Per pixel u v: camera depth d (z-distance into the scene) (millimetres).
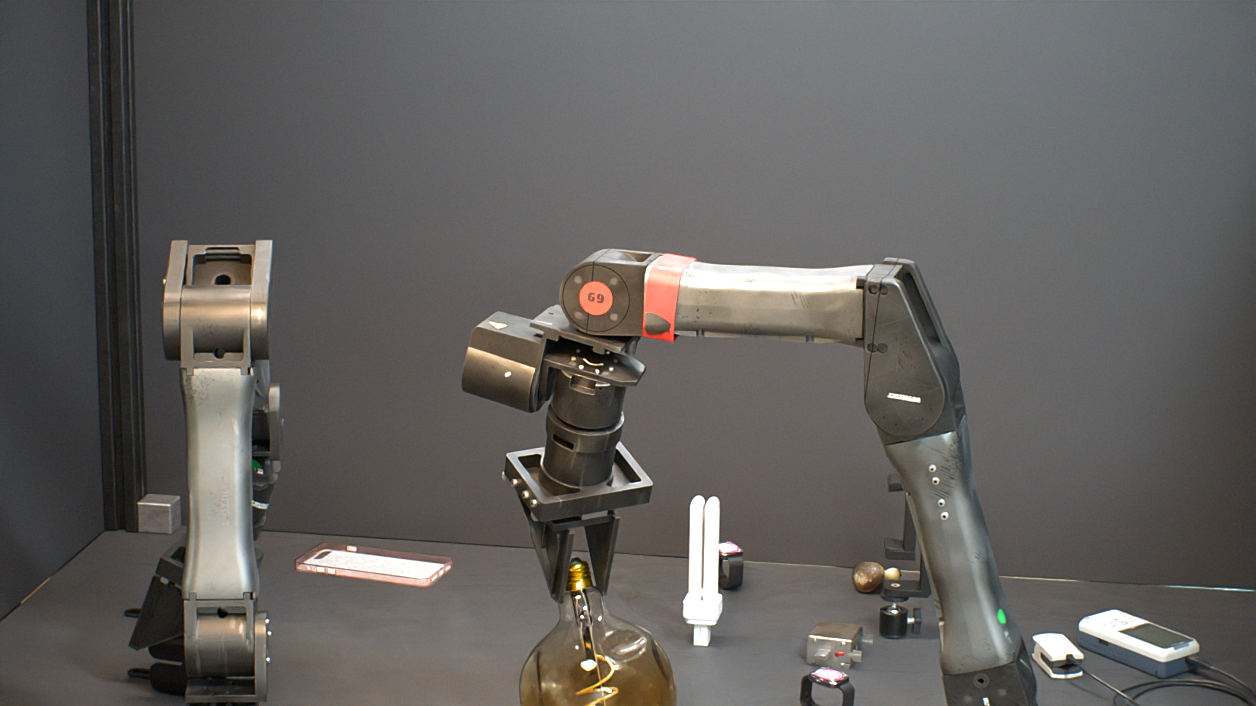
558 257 2846
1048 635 2605
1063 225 2751
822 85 2756
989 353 2797
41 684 2495
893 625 2655
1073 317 2773
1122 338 2770
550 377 2083
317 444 2941
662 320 2028
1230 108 2694
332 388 2922
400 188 2855
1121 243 2746
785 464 2862
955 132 2746
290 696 2481
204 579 2143
